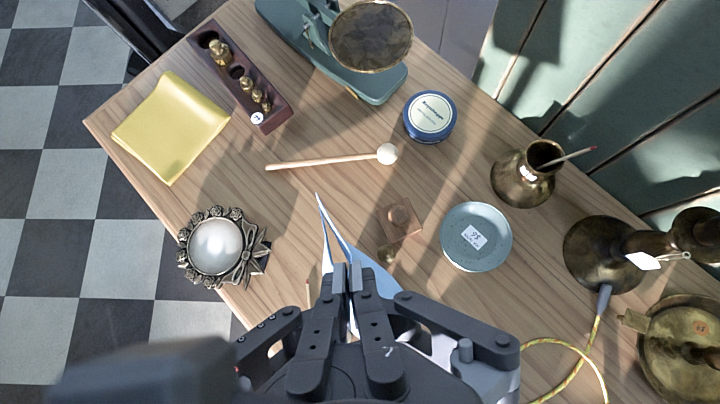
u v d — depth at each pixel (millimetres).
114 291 1383
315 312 165
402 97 588
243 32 645
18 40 1711
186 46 649
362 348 133
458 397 112
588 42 379
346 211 551
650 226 512
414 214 521
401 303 163
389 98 590
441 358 151
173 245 1406
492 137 559
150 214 1445
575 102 452
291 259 541
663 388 456
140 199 1464
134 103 630
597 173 517
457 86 584
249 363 144
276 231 553
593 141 477
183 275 1374
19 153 1564
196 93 607
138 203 1461
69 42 1684
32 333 1372
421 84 591
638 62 354
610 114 425
